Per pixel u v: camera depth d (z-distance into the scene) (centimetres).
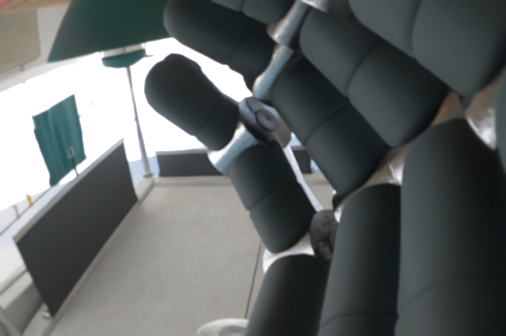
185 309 168.9
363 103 5.4
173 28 7.2
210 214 248.9
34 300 162.1
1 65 118.7
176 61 7.9
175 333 154.5
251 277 187.7
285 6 5.7
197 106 8.0
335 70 5.5
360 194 6.3
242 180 8.3
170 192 283.5
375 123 5.4
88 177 200.3
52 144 173.8
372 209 5.9
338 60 5.3
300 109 7.2
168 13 7.1
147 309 169.3
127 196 250.3
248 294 176.2
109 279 191.2
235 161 8.4
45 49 154.7
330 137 6.9
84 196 195.6
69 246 178.3
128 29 24.1
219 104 8.2
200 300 174.3
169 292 180.6
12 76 132.6
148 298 176.7
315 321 6.2
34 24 136.6
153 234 231.3
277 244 7.9
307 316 6.3
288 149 8.8
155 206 265.0
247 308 169.4
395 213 5.6
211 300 173.9
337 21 5.2
